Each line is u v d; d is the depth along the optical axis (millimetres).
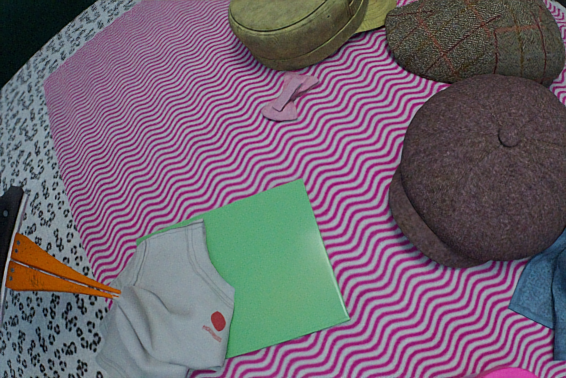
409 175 389
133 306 322
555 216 345
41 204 460
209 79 520
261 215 429
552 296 390
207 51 543
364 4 497
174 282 382
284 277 403
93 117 512
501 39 432
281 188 440
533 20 417
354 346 385
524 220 341
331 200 444
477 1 439
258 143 475
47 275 266
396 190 415
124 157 479
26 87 568
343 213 438
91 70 555
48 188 470
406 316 395
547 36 421
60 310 400
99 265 422
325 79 509
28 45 1112
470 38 447
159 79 528
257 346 378
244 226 425
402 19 500
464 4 448
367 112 487
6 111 550
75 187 466
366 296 404
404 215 394
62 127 511
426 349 381
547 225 347
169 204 450
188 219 430
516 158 339
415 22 486
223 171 463
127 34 582
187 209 446
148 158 476
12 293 407
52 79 562
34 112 535
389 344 385
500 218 344
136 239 423
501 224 346
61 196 463
